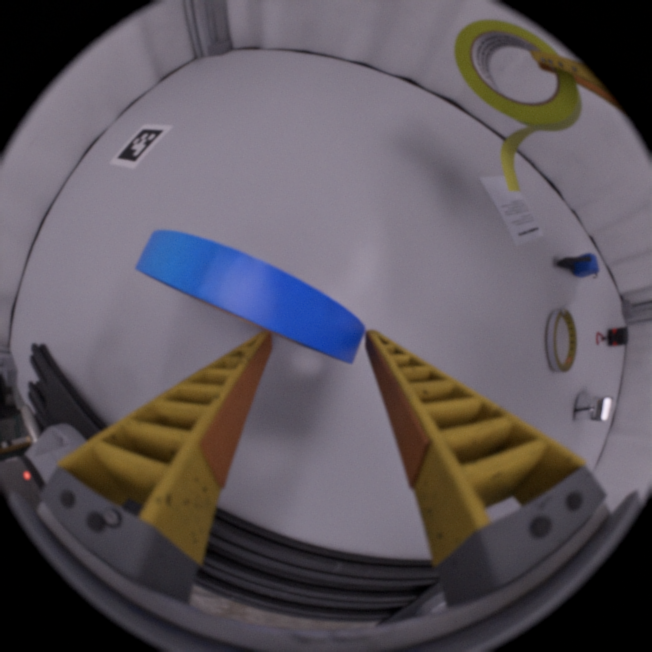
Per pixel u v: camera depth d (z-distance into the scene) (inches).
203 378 2.83
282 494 7.32
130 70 4.98
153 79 7.77
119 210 7.64
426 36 5.62
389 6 3.67
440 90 9.81
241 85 8.88
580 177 7.77
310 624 28.97
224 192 8.14
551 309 9.17
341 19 5.94
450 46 5.47
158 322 7.49
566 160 7.71
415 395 2.32
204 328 7.64
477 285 8.72
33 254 6.64
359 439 7.76
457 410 2.07
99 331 7.14
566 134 5.78
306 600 5.59
